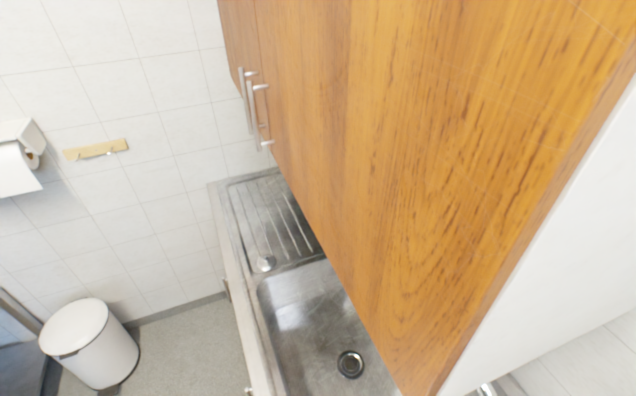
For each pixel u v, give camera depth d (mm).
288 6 415
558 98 134
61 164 1199
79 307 1493
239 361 1727
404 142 247
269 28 527
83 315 1458
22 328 1587
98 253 1489
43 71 1016
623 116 135
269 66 593
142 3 1005
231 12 835
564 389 646
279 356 1050
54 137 1137
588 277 270
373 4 239
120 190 1345
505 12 146
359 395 958
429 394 320
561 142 137
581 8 118
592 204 179
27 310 1534
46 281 1477
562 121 134
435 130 210
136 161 1297
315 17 344
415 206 255
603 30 114
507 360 357
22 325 1576
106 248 1489
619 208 198
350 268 446
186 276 1786
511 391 770
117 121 1182
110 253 1513
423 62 204
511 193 167
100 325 1445
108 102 1134
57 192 1255
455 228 216
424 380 317
